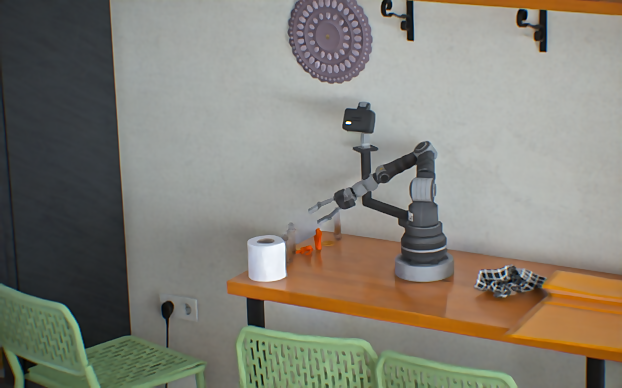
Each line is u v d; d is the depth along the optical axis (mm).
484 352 5622
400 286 5271
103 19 5953
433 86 5480
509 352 5575
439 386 4677
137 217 6207
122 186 6207
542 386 5544
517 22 5100
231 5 5788
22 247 5735
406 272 5307
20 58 5624
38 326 5278
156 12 5949
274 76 5771
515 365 5575
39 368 5569
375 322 5805
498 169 5436
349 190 5507
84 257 6012
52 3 5724
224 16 5813
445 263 5307
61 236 5896
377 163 5652
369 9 5529
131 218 6222
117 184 6120
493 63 5356
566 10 4952
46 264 5847
